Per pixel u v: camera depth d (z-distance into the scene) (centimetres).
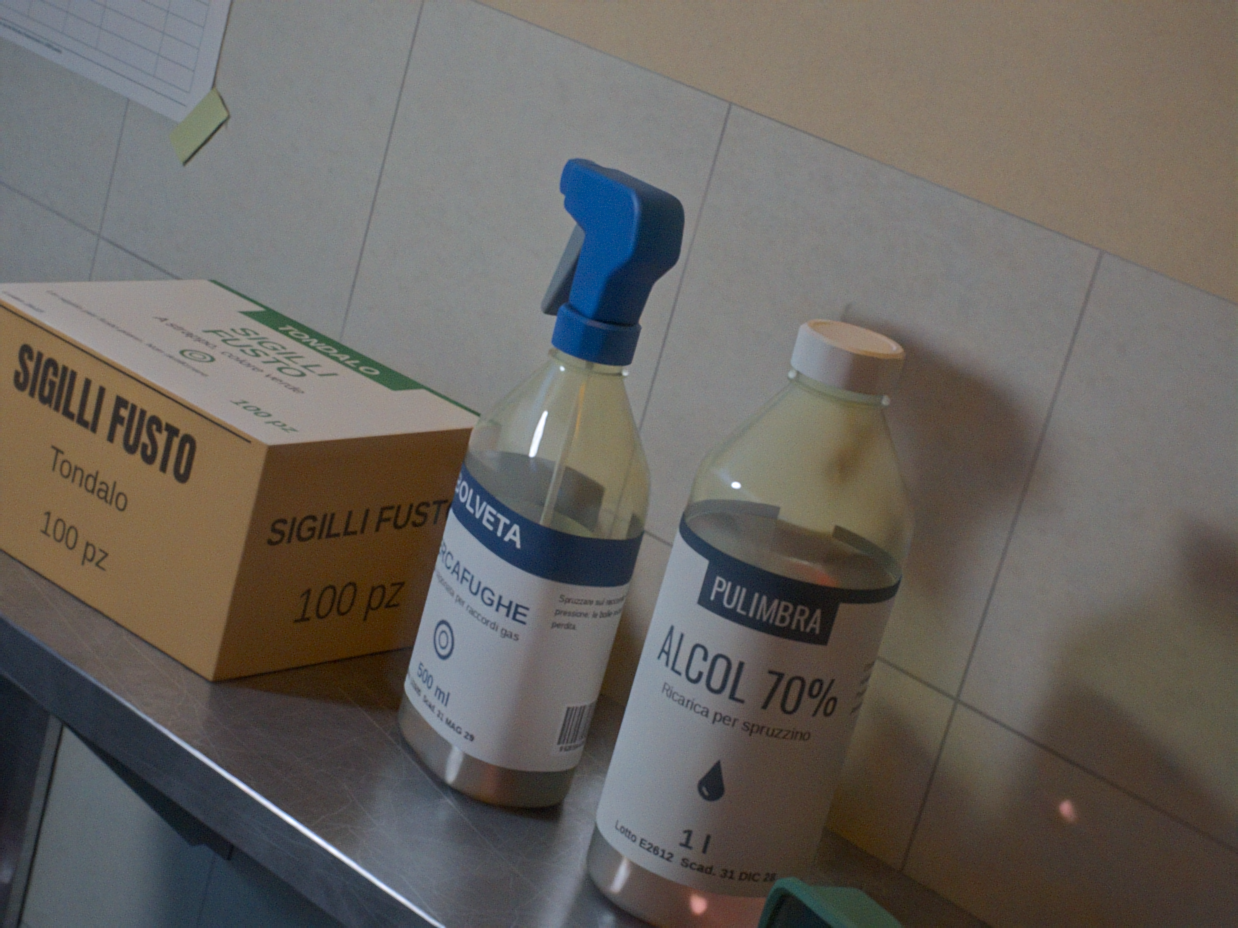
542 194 125.8
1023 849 109.9
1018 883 110.1
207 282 132.4
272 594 114.3
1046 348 108.2
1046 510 108.5
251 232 139.3
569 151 124.6
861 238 114.0
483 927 98.7
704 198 119.5
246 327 126.5
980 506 110.6
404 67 131.5
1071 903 108.5
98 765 149.4
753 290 117.9
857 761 115.2
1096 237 106.5
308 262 136.5
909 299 112.5
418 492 119.4
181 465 113.8
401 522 119.2
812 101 115.4
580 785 113.4
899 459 113.1
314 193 136.0
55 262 150.1
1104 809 107.3
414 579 121.5
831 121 114.7
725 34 118.3
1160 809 105.6
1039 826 109.3
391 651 122.2
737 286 118.4
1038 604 108.9
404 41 131.4
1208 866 104.3
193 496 113.5
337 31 134.5
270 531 112.6
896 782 113.9
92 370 116.9
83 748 150.2
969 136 110.2
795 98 115.9
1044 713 109.0
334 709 114.2
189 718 109.5
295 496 113.0
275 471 111.4
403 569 120.6
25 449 120.0
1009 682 110.0
